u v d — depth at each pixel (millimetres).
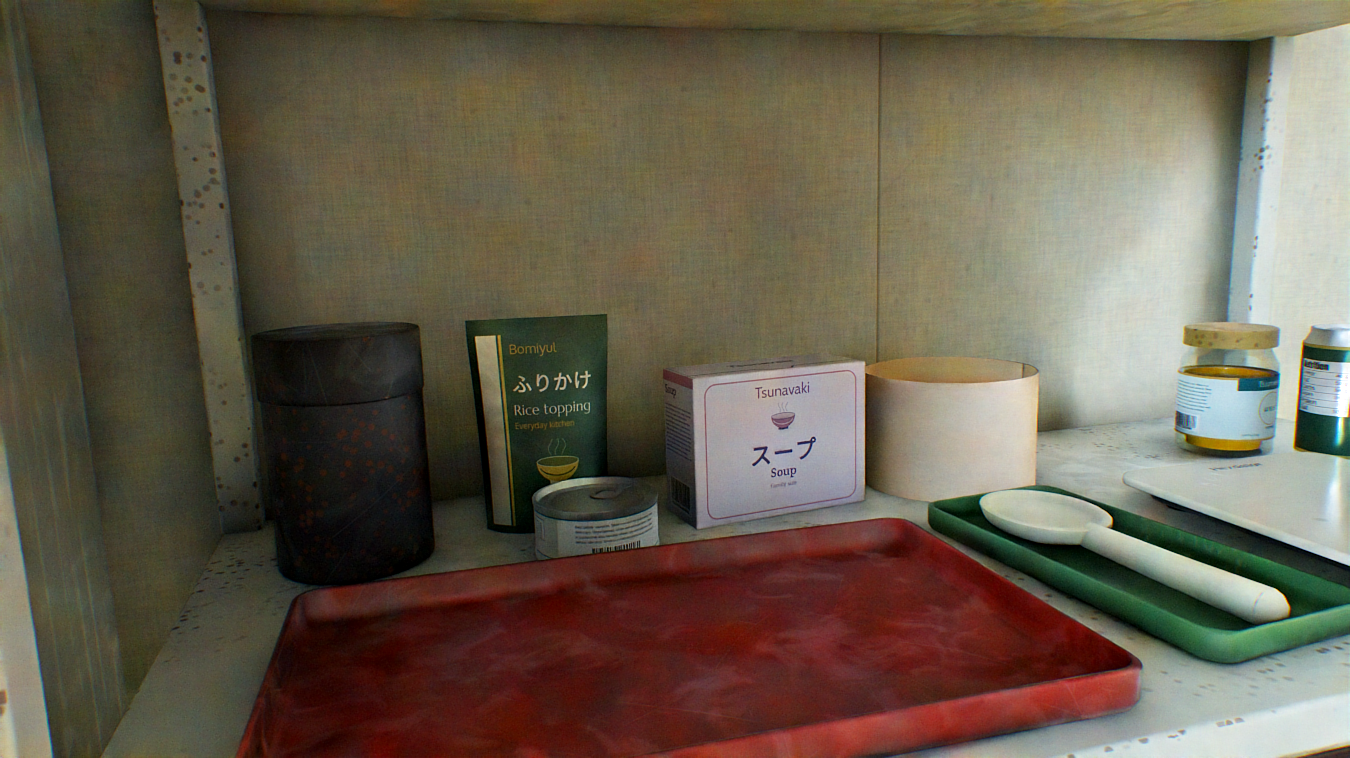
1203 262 875
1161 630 422
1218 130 856
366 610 471
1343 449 673
